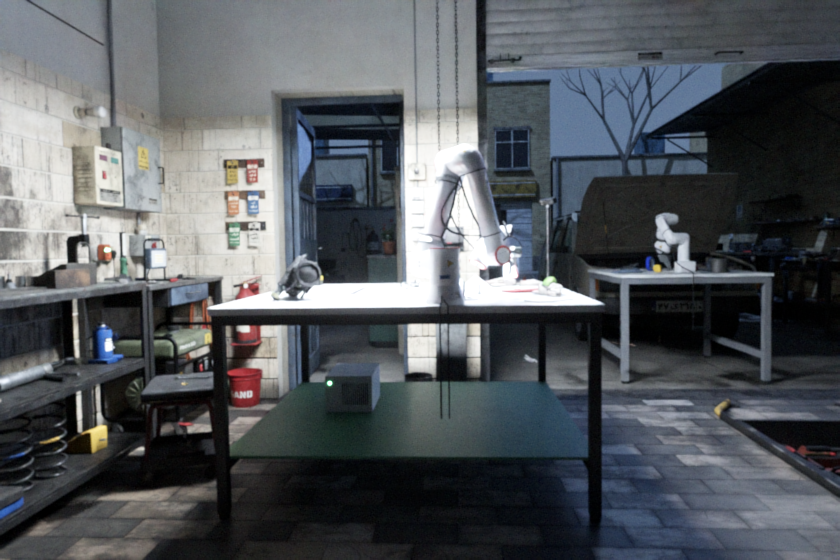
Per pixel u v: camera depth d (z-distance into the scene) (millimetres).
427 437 2376
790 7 3704
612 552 1897
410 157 3769
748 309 5268
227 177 3818
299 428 2522
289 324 2124
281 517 2181
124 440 2738
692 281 4108
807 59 3708
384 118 8971
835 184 6918
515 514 2175
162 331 3488
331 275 9241
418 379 3579
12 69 2566
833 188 6956
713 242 6131
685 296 5314
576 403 3678
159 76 3879
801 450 3228
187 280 3394
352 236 10777
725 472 2539
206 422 3399
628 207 5899
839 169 6842
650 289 5331
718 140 10002
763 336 4113
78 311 2978
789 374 4381
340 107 8318
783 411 3433
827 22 3693
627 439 2987
